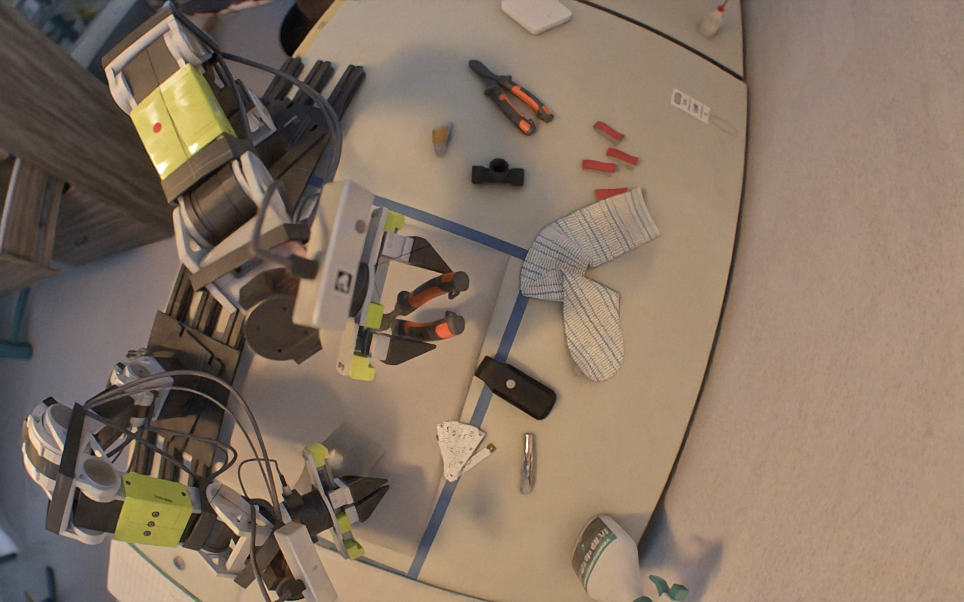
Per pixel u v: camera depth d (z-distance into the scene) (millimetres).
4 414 1358
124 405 362
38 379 1383
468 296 612
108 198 975
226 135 261
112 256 1439
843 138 373
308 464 461
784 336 461
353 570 567
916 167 227
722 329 642
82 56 1050
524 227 624
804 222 463
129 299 1421
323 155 635
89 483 222
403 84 647
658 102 648
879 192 298
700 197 631
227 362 568
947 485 136
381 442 594
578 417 599
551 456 594
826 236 405
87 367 1393
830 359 354
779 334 474
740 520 412
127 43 197
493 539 582
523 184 630
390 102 644
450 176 631
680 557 496
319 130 591
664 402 600
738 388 538
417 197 627
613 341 605
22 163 573
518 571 577
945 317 183
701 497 520
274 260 201
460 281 389
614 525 531
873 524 207
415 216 624
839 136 382
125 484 266
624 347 608
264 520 379
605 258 616
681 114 646
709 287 617
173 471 566
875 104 292
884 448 230
